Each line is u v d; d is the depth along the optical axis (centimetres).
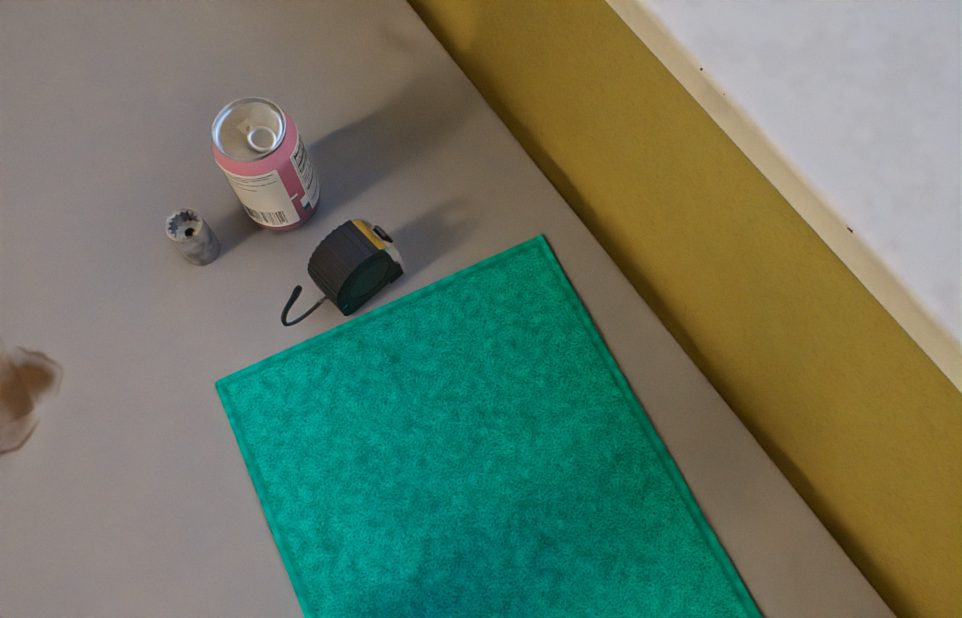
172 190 72.7
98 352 67.4
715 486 62.5
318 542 61.3
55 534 62.3
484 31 72.3
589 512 61.6
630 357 66.2
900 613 63.1
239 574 61.0
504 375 65.5
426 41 77.7
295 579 60.4
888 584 62.2
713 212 54.7
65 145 74.6
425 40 77.7
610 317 67.5
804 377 56.1
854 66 41.5
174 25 79.1
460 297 68.0
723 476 62.7
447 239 70.3
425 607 59.5
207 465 63.9
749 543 60.9
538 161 78.2
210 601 60.4
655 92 52.9
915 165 39.5
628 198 65.2
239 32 78.6
